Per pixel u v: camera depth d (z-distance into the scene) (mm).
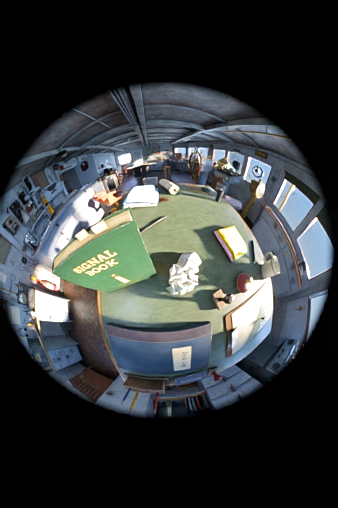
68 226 718
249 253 257
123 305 199
